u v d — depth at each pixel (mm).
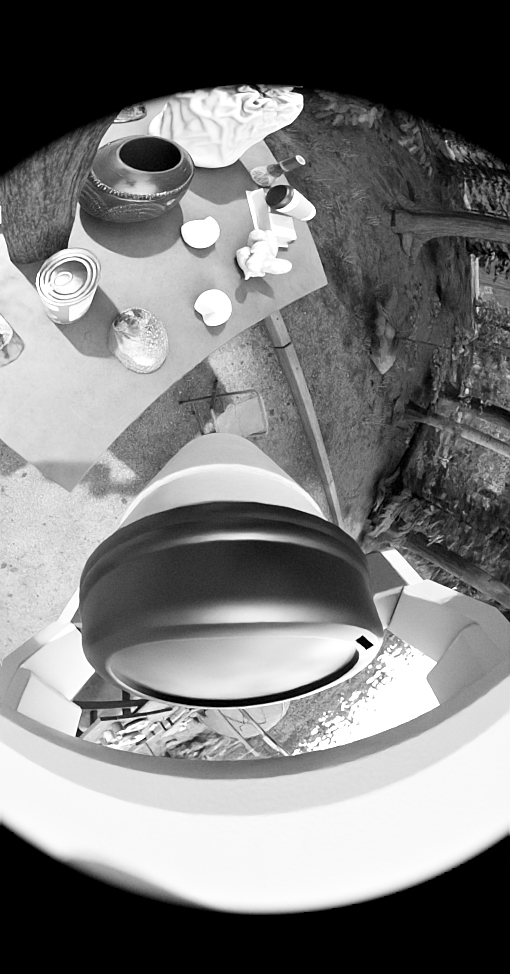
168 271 262
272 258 293
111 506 1280
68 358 240
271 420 1891
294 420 2082
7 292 116
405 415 3644
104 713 1950
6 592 886
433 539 4034
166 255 241
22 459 804
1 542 818
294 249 366
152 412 1221
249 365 1505
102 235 157
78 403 283
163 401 1236
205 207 210
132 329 261
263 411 1258
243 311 391
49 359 220
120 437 1155
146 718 1248
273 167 157
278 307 434
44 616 1133
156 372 349
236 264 322
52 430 270
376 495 4462
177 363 365
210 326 367
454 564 4812
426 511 3930
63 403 266
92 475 1123
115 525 1347
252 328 1368
